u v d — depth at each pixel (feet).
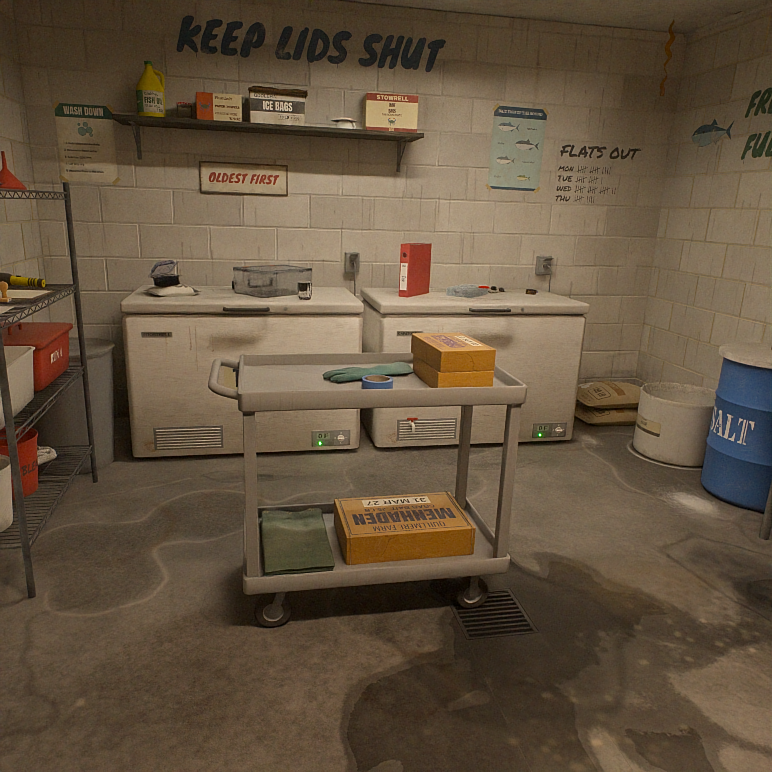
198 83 11.974
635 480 11.206
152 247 12.618
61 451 9.905
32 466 8.385
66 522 9.083
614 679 6.403
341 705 5.941
